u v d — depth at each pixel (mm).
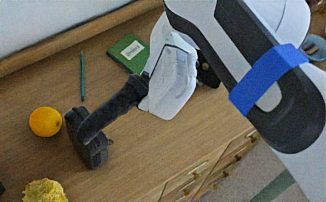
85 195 846
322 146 306
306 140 308
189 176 1030
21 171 855
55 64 986
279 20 442
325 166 307
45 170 862
